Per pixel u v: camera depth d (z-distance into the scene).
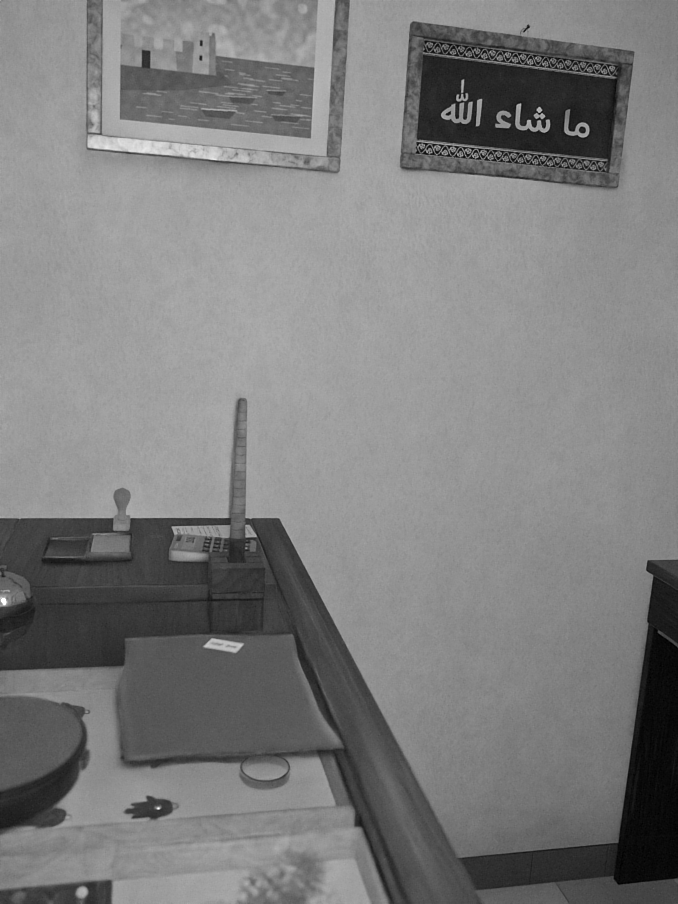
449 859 0.736
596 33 1.695
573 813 2.066
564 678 1.983
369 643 1.856
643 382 1.873
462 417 1.798
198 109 1.556
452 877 0.713
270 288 1.657
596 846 2.097
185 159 1.576
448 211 1.703
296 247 1.652
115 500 1.593
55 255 1.561
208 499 1.715
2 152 1.508
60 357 1.599
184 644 1.124
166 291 1.616
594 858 2.104
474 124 1.670
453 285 1.736
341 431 1.746
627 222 1.790
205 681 1.027
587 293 1.802
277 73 1.572
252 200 1.617
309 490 1.757
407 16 1.611
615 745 2.052
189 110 1.553
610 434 1.881
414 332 1.738
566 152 1.722
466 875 0.717
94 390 1.624
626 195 1.777
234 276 1.638
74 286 1.579
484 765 1.983
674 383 1.890
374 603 1.840
